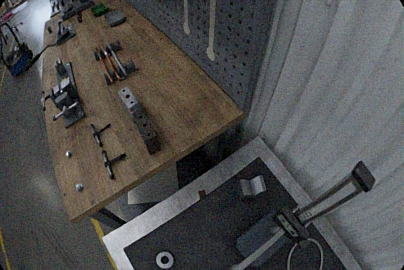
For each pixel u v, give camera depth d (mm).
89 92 761
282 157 717
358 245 499
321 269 420
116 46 877
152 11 907
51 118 696
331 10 310
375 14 226
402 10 164
